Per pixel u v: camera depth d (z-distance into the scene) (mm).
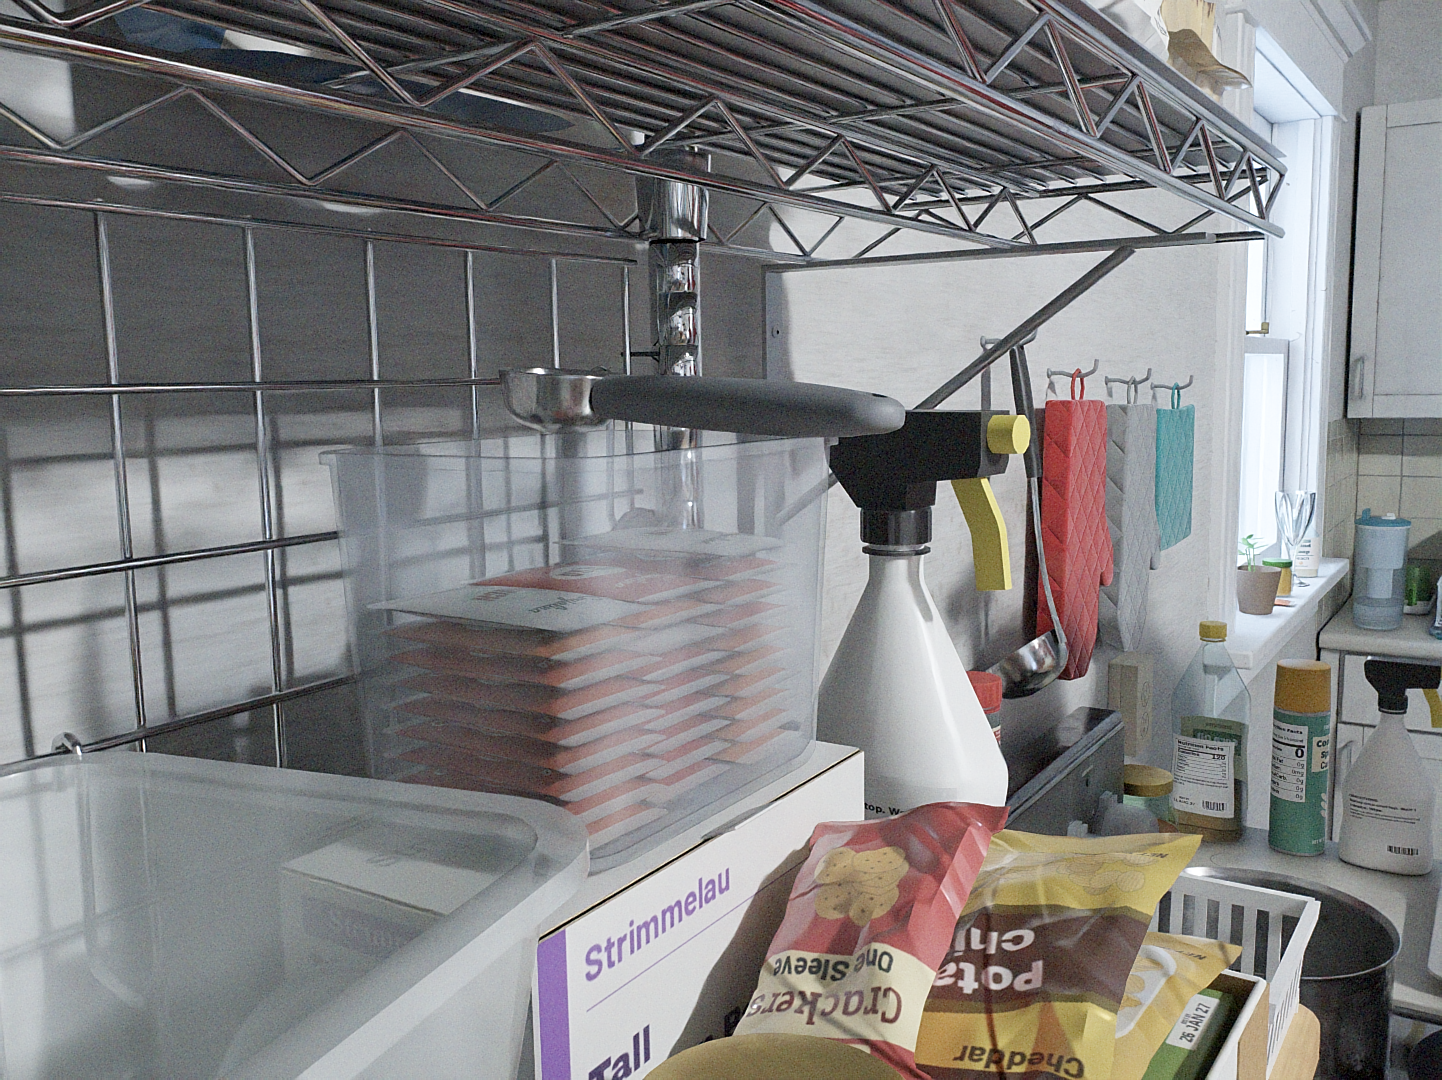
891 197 961
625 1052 369
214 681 491
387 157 549
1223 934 562
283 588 516
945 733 549
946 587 1093
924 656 557
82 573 381
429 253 572
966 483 545
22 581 366
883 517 560
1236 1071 405
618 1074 367
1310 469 2700
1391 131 2977
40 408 429
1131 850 440
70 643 442
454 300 587
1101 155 388
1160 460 1537
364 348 544
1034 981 378
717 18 372
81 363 440
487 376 608
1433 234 2954
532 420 486
